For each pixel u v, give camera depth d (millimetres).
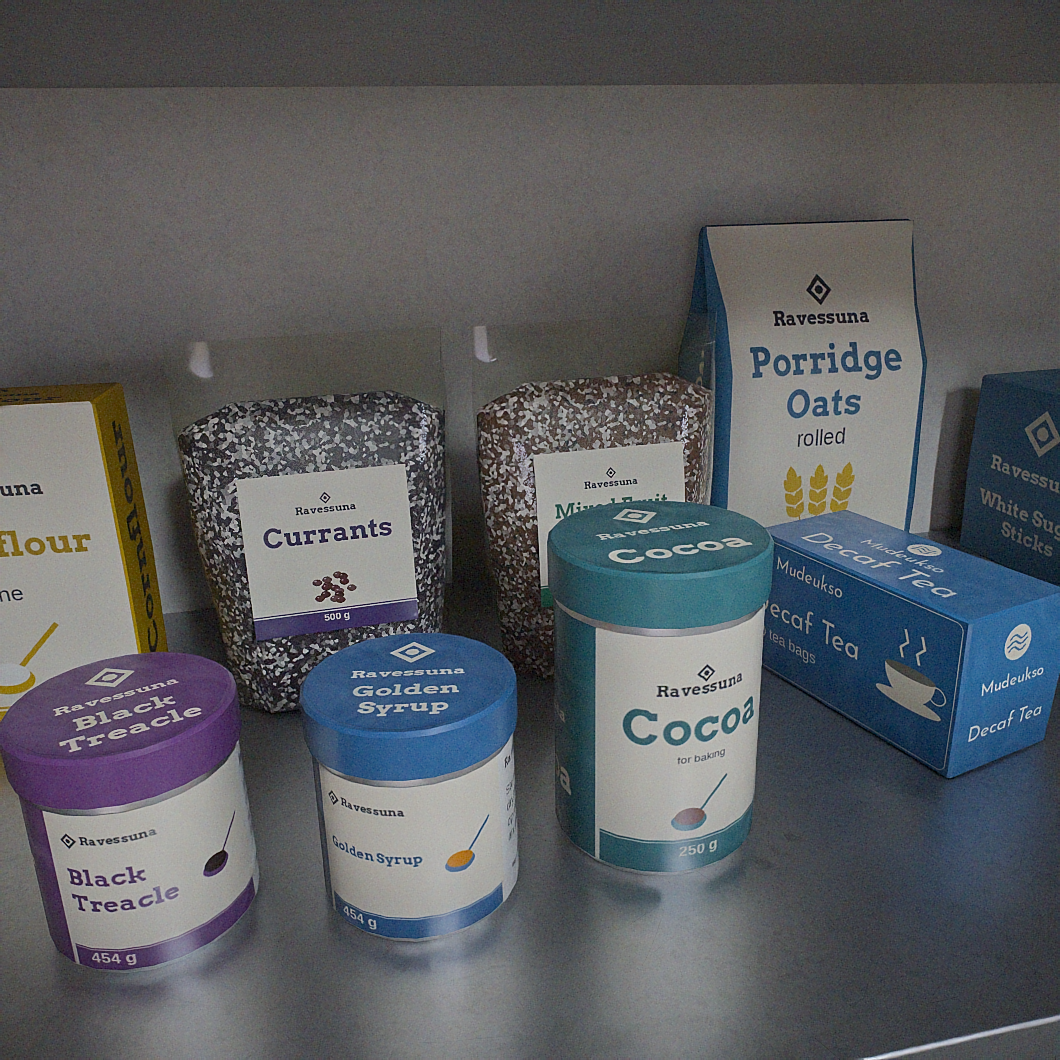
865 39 416
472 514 658
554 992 323
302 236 576
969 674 413
